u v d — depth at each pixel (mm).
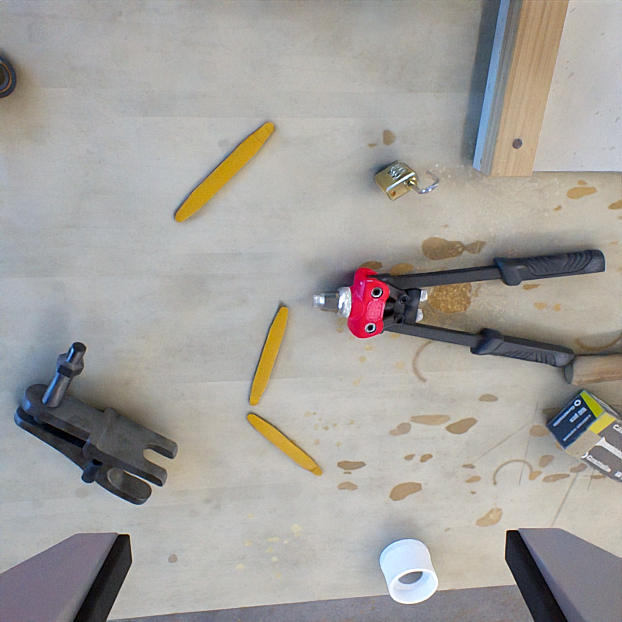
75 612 83
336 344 653
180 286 603
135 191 557
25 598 82
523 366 694
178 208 568
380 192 584
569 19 518
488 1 521
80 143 533
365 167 571
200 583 787
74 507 709
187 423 676
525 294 653
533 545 93
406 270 623
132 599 785
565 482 782
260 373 653
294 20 510
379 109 550
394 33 524
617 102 554
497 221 611
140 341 624
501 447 744
